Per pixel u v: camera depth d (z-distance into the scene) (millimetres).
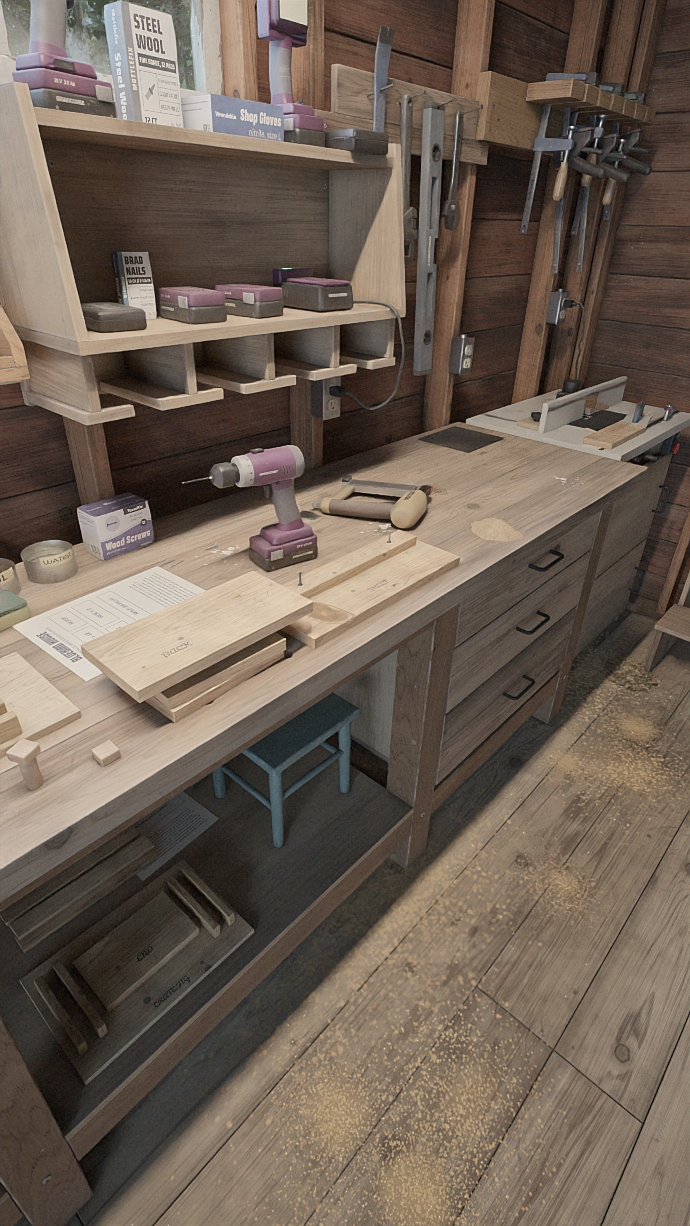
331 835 1471
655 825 1830
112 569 1180
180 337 1010
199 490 1557
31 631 995
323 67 1283
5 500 1222
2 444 1180
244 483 1085
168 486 1486
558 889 1644
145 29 941
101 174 1036
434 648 1302
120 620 1029
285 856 1419
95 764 761
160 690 790
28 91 778
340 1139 1183
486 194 1948
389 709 1607
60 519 1318
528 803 1887
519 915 1579
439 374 2027
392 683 1560
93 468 1238
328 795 1573
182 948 1222
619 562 2392
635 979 1452
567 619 1906
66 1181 1025
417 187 1721
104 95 893
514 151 1974
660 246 2335
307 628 993
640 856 1738
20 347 924
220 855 1416
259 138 1026
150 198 1108
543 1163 1161
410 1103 1234
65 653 948
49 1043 1086
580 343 2571
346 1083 1260
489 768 2004
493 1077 1276
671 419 2242
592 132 1792
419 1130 1198
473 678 1522
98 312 953
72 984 1130
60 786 730
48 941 1238
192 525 1358
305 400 1625
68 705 832
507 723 1856
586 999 1411
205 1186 1120
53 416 1230
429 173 1534
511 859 1718
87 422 970
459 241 1818
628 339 2527
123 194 1073
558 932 1543
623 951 1507
